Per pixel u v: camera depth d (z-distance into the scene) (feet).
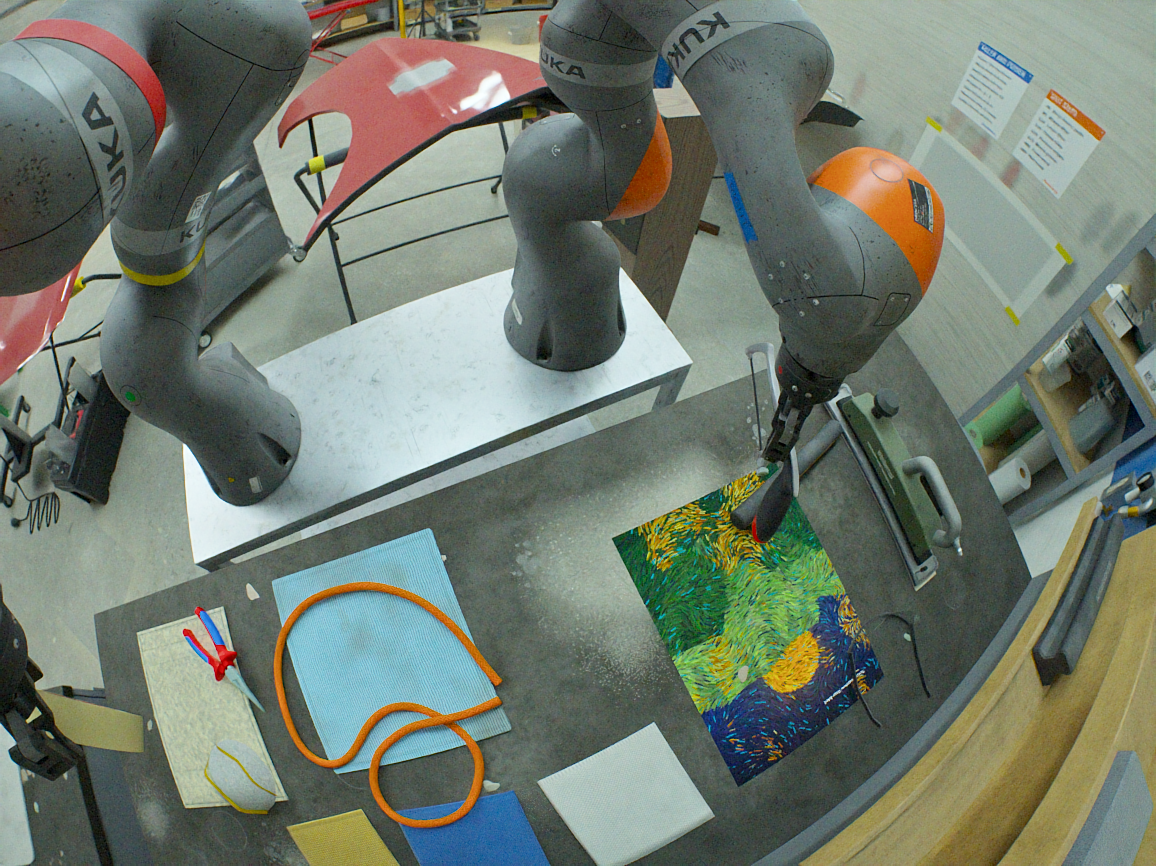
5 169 0.211
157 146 0.757
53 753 0.332
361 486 2.468
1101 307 2.221
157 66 0.521
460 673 1.819
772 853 1.418
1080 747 0.475
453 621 1.925
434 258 7.018
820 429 2.568
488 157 8.604
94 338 5.859
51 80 0.223
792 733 1.760
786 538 2.237
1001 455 4.856
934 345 6.357
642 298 3.277
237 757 1.337
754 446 2.475
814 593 2.106
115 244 0.898
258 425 2.179
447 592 1.983
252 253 5.796
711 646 1.966
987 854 0.604
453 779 1.586
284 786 1.405
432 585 1.990
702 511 2.275
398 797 1.501
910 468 2.139
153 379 1.337
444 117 3.638
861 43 4.677
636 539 2.186
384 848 1.338
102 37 0.280
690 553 2.172
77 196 0.353
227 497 2.250
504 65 3.866
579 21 1.138
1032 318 4.258
